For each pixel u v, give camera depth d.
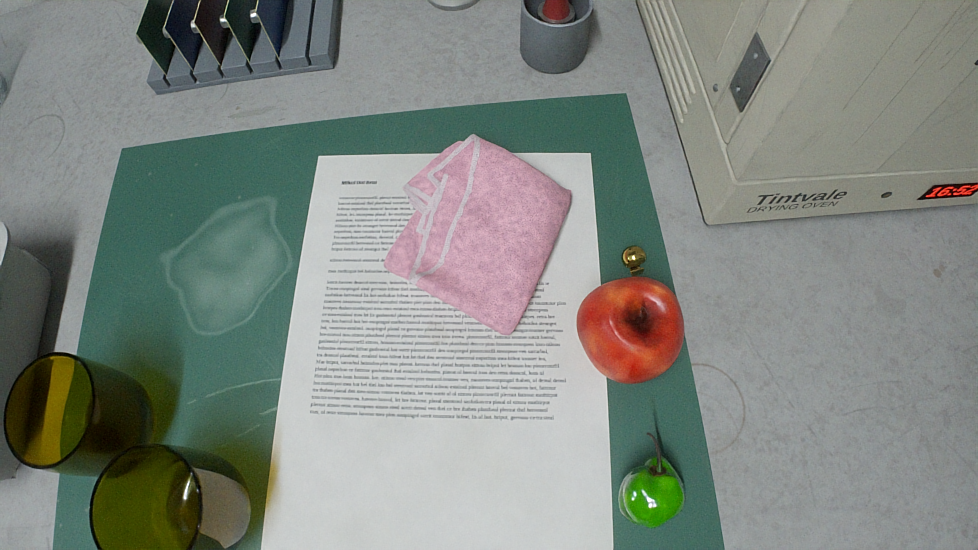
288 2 0.529
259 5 0.454
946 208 0.423
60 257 0.447
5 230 0.374
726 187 0.364
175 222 0.452
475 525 0.345
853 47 0.235
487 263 0.395
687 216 0.432
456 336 0.398
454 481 0.357
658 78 0.491
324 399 0.384
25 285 0.397
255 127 0.491
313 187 0.457
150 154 0.484
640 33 0.516
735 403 0.370
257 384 0.391
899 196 0.383
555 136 0.467
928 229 0.416
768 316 0.394
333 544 0.343
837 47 0.235
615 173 0.449
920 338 0.379
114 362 0.402
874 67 0.248
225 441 0.375
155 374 0.397
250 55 0.502
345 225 0.440
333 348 0.399
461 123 0.477
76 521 0.352
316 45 0.500
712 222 0.403
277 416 0.380
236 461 0.369
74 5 0.597
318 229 0.440
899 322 0.385
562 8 0.451
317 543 0.344
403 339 0.399
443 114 0.482
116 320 0.417
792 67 0.265
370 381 0.388
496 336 0.397
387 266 0.415
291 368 0.394
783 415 0.364
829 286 0.401
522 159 0.458
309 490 0.358
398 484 0.358
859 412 0.361
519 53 0.511
